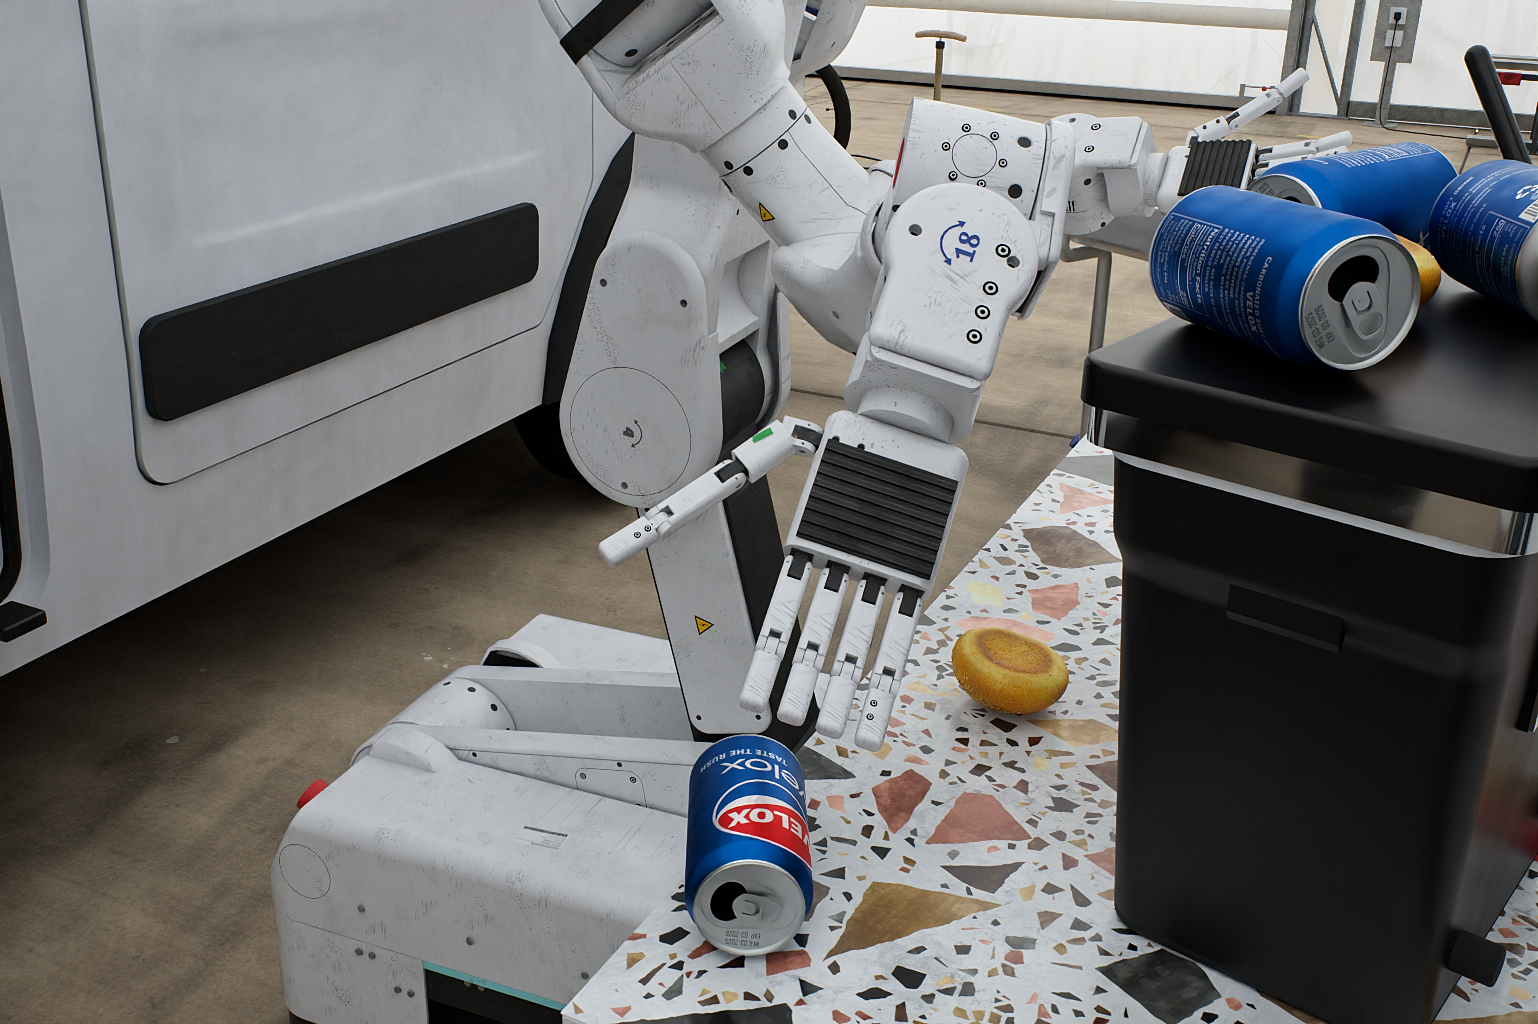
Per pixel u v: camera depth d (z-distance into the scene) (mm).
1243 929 729
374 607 2821
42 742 2371
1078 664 1042
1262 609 655
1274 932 718
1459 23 8462
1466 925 715
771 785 786
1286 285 605
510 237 2581
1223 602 676
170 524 2067
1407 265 610
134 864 2089
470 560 3019
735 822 752
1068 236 2603
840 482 789
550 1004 1506
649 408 1391
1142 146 1467
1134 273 5300
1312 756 674
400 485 3375
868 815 871
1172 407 639
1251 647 675
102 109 1791
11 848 2117
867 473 791
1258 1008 728
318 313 2187
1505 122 1937
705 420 1378
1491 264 692
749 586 1499
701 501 792
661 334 1359
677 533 1493
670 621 1535
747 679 749
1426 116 8637
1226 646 683
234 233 2027
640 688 1727
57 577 1913
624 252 1343
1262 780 695
